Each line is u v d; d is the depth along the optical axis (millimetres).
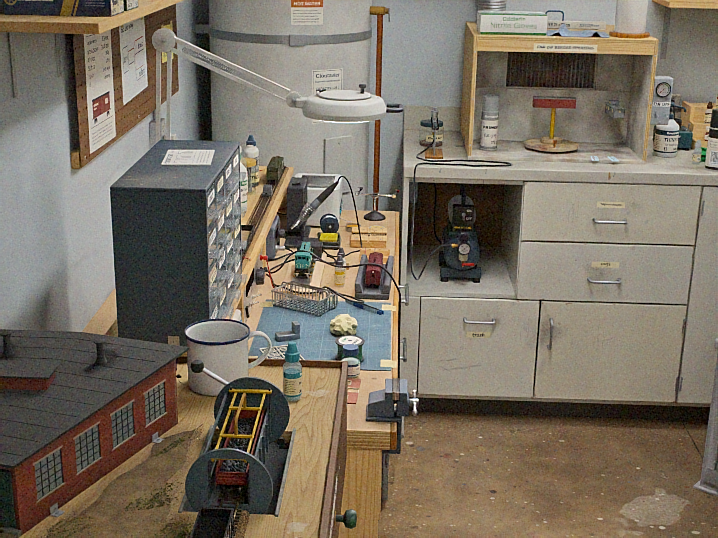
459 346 3607
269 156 3457
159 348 1319
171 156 2040
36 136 2038
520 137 3765
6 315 1907
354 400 2042
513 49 3400
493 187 4030
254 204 2880
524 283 3527
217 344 1396
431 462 3429
